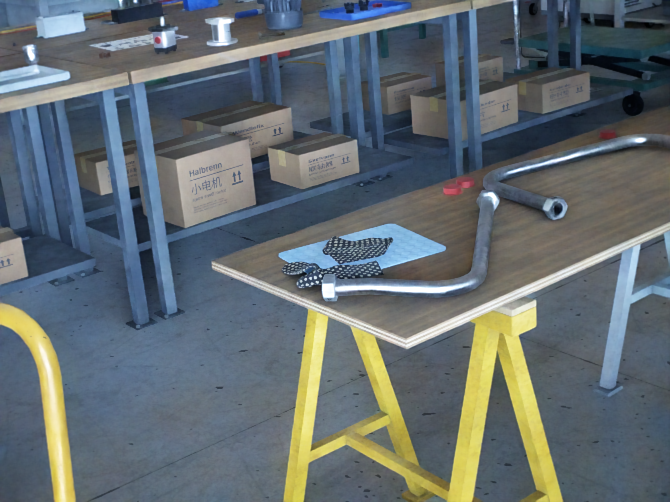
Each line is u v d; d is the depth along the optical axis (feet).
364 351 7.755
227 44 12.227
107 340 11.797
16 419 10.255
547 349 10.690
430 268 6.499
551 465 6.817
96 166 14.678
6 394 10.770
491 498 8.371
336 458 9.112
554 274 6.272
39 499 8.905
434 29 29.347
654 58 19.662
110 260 14.203
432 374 10.398
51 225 13.327
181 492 8.823
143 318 12.071
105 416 10.160
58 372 4.518
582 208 7.288
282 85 23.988
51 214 13.296
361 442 7.670
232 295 12.707
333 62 16.173
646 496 8.222
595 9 26.027
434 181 16.274
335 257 6.754
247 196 13.725
